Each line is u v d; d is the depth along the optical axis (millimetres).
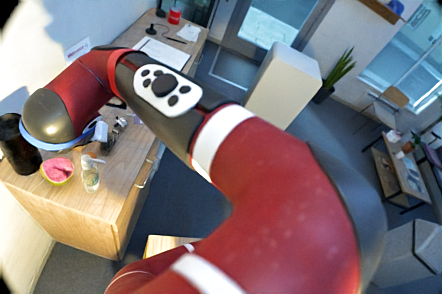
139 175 926
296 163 172
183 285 108
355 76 3455
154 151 1137
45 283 1167
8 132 601
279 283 104
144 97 260
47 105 304
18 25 537
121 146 864
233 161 196
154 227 1614
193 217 1764
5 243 786
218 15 3099
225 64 3164
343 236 129
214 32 3298
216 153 206
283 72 1983
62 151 424
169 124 236
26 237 964
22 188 644
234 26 3188
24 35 584
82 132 385
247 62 3424
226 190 207
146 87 259
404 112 3780
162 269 423
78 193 709
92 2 872
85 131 392
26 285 1031
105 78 342
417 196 2390
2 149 547
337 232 130
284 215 136
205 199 1889
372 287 1986
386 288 2035
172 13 1454
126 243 1297
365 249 129
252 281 104
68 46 843
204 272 111
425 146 3227
